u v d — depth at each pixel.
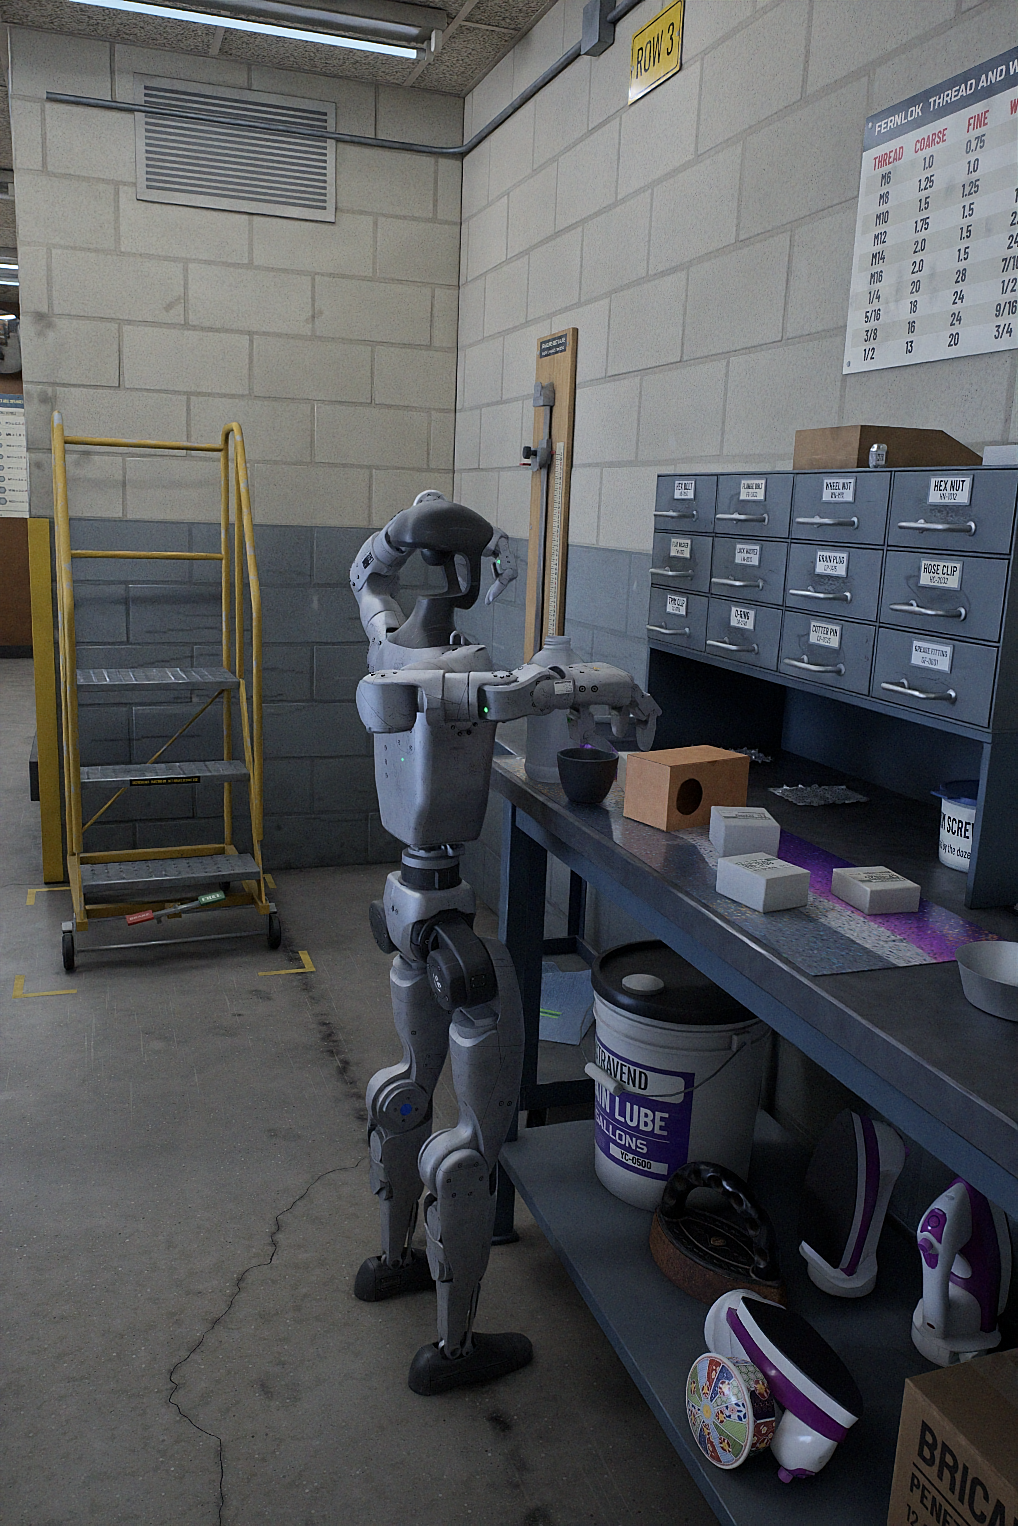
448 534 1.627
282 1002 3.165
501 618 3.756
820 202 2.069
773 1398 1.542
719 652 1.833
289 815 4.255
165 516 3.906
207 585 3.997
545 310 3.315
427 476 4.164
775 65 2.188
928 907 1.320
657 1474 1.665
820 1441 1.364
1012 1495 1.143
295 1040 2.947
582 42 2.906
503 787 1.907
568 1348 1.907
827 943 1.196
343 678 4.215
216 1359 1.851
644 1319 1.682
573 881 3.089
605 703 1.451
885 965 1.143
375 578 1.913
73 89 3.568
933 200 1.787
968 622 1.309
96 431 3.784
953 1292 1.622
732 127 2.338
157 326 3.781
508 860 2.022
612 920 3.012
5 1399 1.753
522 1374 1.846
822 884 1.388
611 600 2.955
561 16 3.140
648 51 2.657
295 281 3.889
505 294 3.625
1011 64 1.630
